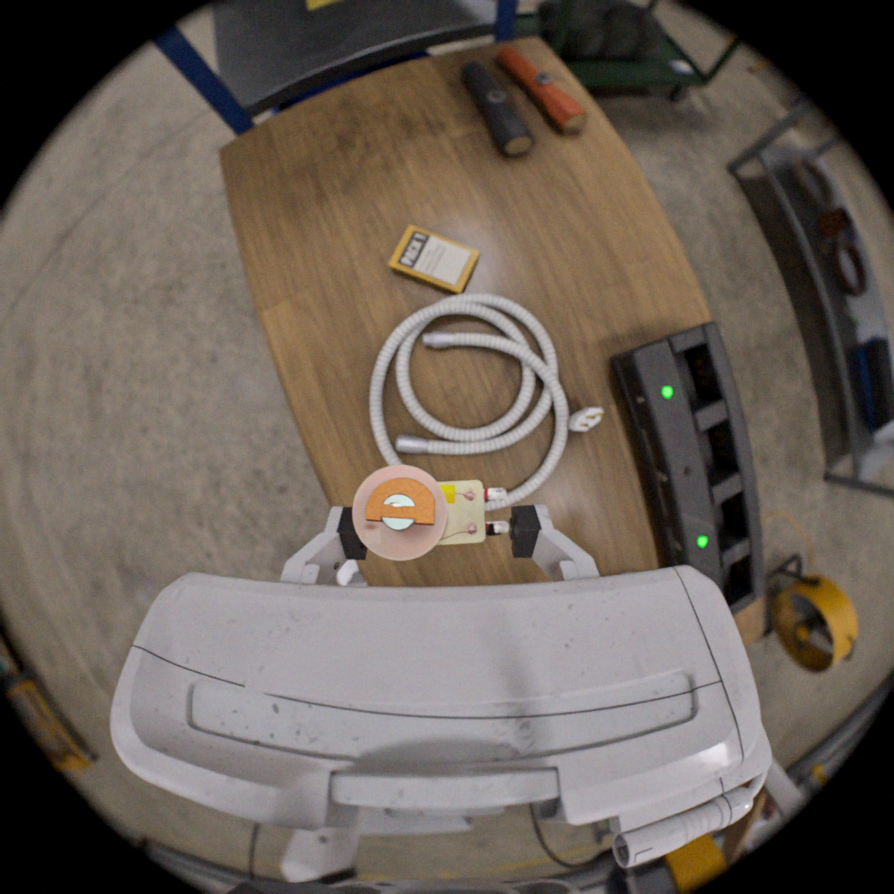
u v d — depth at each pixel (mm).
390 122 346
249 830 1767
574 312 369
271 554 1395
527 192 354
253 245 371
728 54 622
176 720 62
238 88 337
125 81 1089
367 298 375
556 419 383
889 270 1064
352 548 142
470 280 369
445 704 77
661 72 877
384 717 75
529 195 354
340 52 328
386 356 365
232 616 93
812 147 1010
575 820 51
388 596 104
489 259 366
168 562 1432
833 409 1218
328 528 138
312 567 120
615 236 355
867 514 1266
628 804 51
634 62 879
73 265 1275
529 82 309
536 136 342
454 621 96
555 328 372
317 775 58
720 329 1217
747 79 981
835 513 1278
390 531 127
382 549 125
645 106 1094
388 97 340
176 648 80
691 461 321
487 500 160
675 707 71
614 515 392
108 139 1164
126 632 1519
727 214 1146
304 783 55
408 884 54
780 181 887
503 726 73
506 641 91
